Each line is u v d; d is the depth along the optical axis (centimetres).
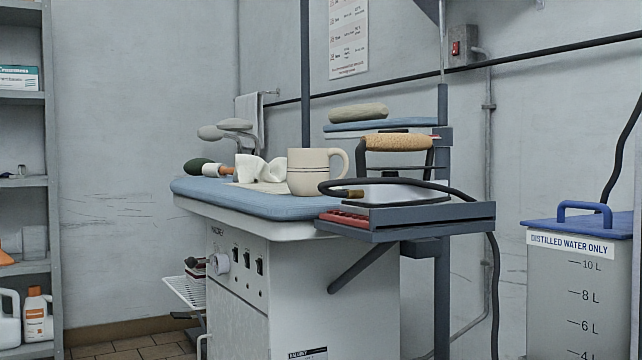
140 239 305.7
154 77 305.2
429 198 98.8
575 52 128.0
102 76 292.9
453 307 168.1
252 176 158.6
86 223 292.6
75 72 286.9
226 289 145.9
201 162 281.4
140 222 305.3
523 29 141.0
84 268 293.2
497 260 100.5
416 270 183.6
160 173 309.1
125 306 303.7
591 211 125.8
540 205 138.2
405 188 94.5
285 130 272.0
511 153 145.9
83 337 293.6
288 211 101.9
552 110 134.1
